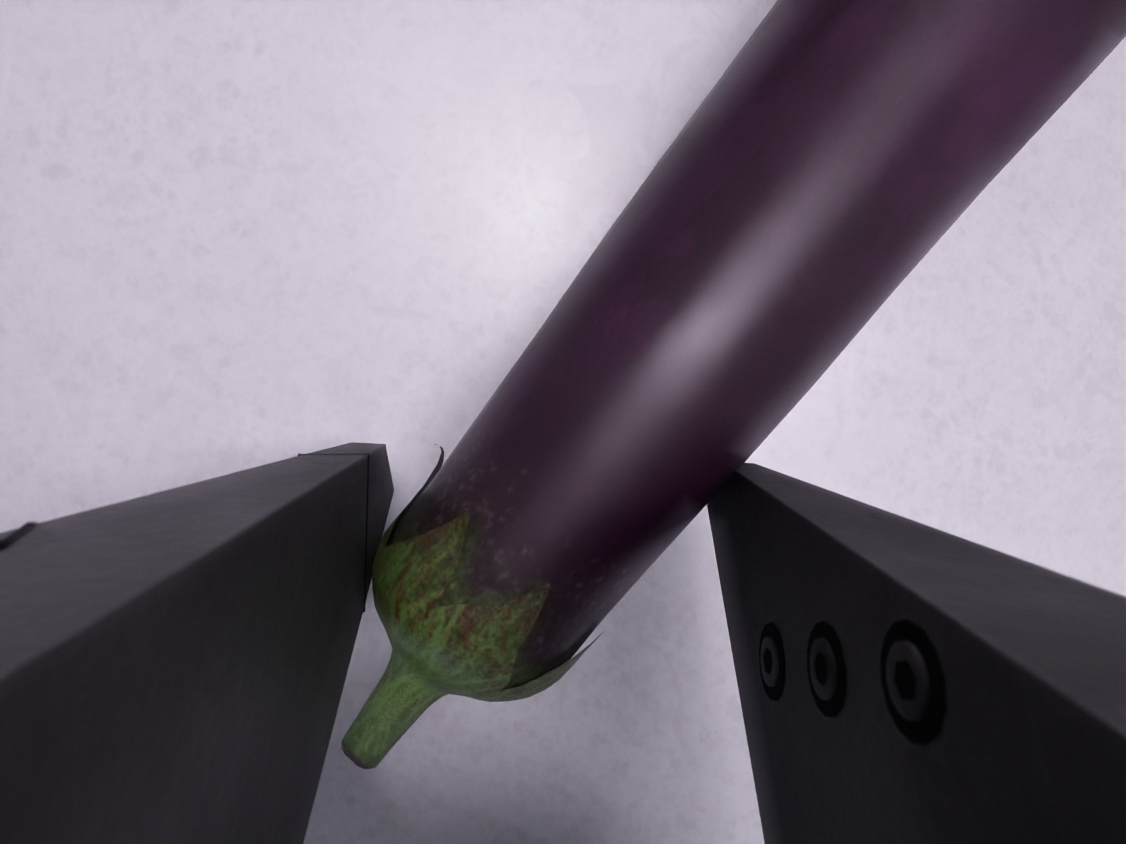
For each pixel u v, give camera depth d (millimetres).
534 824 128
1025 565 58
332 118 120
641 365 86
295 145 119
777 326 88
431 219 122
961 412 134
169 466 119
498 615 84
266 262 120
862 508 77
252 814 60
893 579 52
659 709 130
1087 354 136
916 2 88
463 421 124
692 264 87
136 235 117
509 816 128
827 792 62
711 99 99
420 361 123
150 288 118
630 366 86
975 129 91
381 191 121
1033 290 135
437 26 121
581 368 87
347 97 120
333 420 122
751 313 87
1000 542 136
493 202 123
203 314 119
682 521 94
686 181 92
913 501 134
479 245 123
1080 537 137
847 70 88
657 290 87
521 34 123
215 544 51
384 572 90
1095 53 97
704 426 87
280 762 66
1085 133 134
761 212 87
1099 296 136
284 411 121
